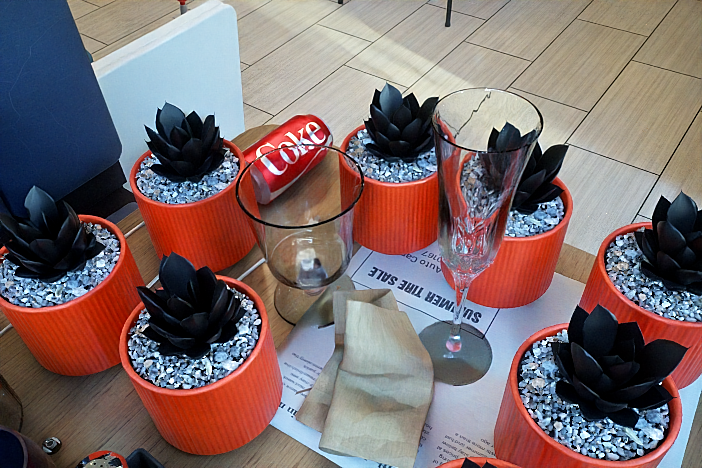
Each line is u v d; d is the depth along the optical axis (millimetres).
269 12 2651
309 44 2453
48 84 981
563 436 397
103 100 1095
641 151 1928
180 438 472
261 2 2717
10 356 570
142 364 442
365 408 502
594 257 631
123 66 1214
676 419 397
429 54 2372
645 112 2067
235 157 615
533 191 514
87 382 548
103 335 519
